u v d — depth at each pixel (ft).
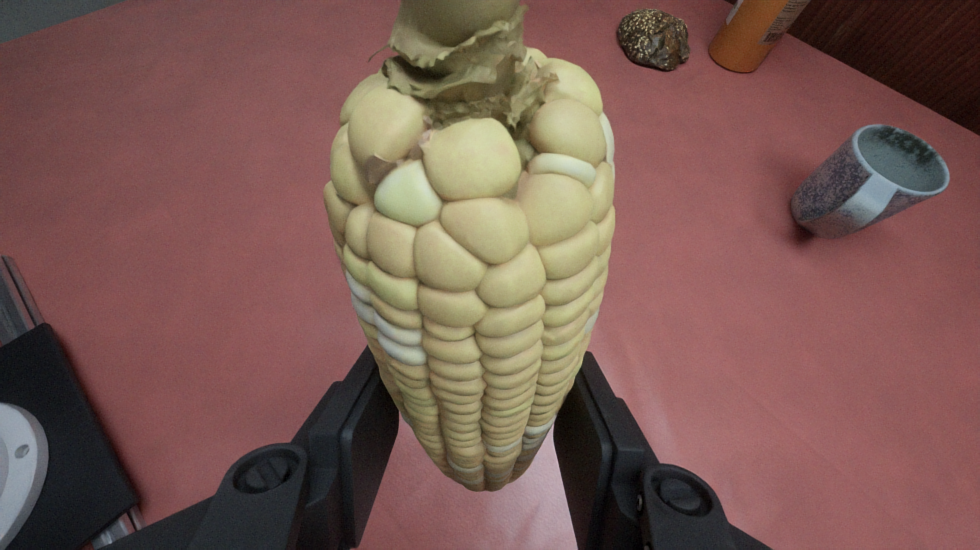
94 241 1.197
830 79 1.832
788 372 1.147
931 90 1.856
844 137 1.647
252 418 0.996
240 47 1.662
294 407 1.015
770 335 1.198
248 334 1.095
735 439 1.049
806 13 2.024
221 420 0.989
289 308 1.139
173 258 1.188
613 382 1.100
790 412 1.092
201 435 0.971
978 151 1.665
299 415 1.007
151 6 1.756
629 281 1.254
